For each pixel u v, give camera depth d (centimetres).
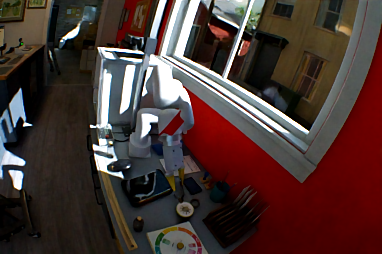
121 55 127.9
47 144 160.4
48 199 108.4
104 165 78.2
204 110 100.4
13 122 120.0
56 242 81.2
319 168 49.0
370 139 33.3
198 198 79.6
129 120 116.4
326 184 46.1
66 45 583.0
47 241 77.4
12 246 54.0
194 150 110.1
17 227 62.7
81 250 86.5
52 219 95.5
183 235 58.1
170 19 124.7
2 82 94.0
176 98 58.4
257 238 69.8
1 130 110.8
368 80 32.8
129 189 68.5
